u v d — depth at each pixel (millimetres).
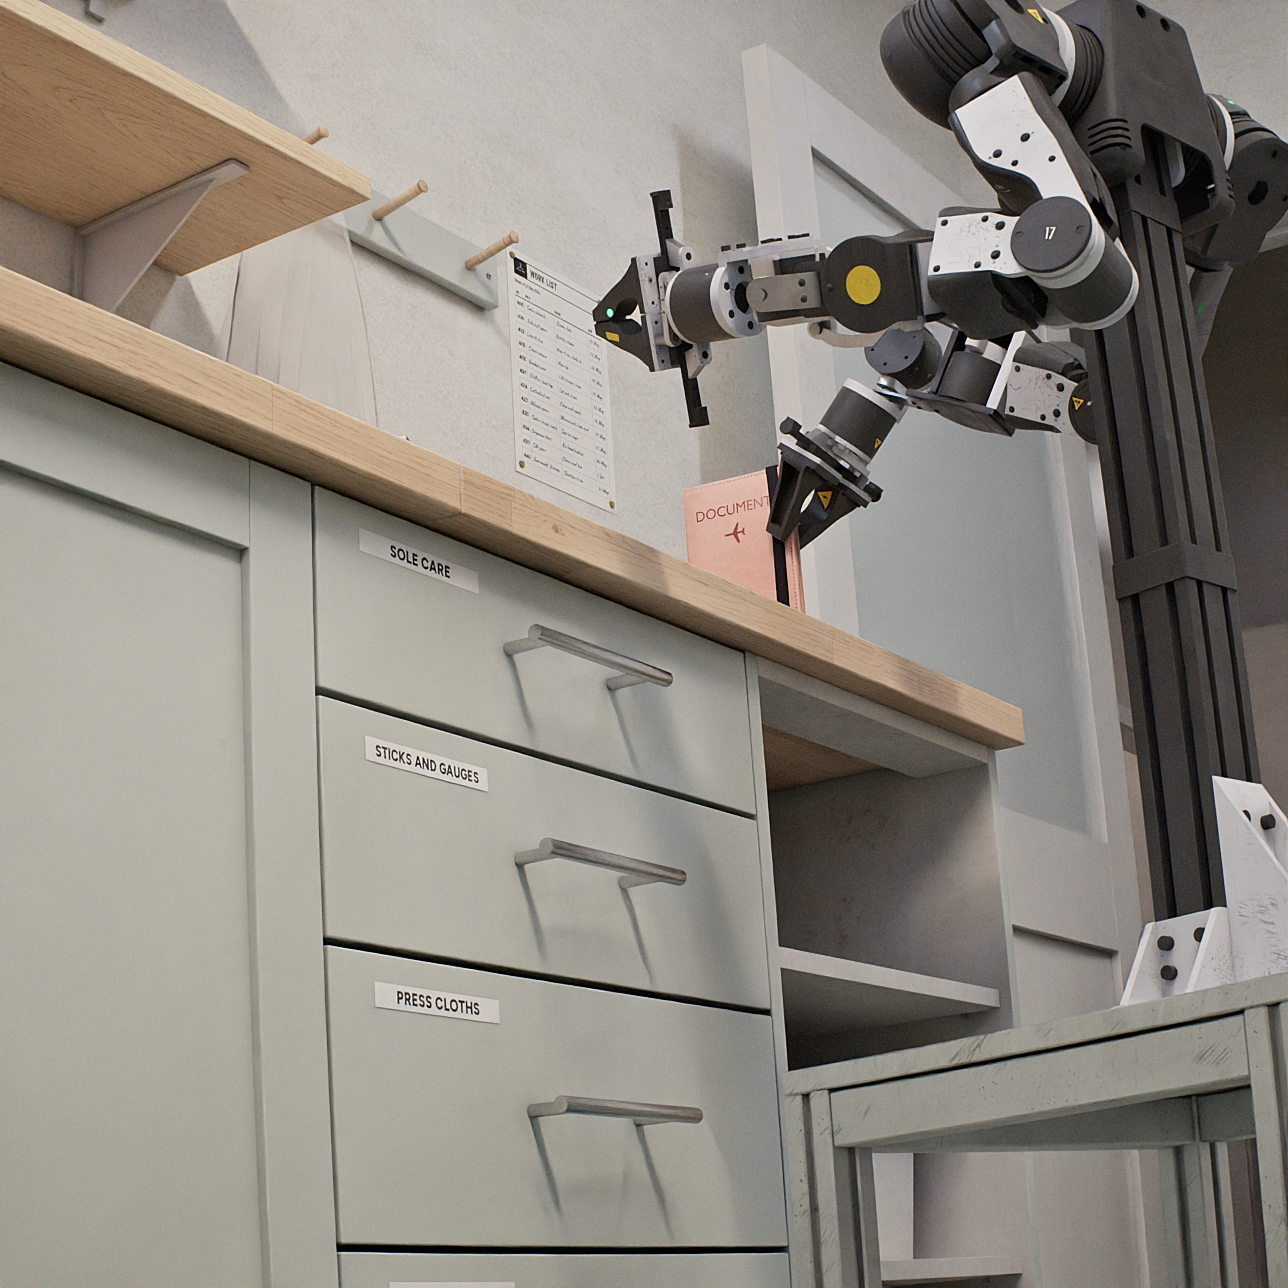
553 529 1726
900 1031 2351
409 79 2792
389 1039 1497
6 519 1319
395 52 2778
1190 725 1604
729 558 2105
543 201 2993
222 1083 1371
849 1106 1515
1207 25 4009
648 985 1761
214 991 1383
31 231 2192
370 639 1568
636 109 3254
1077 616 3807
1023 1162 2249
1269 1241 1262
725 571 2104
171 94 2012
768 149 3219
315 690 1522
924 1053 1472
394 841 1545
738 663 1976
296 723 1487
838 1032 2386
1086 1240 3367
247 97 2518
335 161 2197
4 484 1322
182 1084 1343
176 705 1408
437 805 1592
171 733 1400
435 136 2814
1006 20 1607
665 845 1822
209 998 1378
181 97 2021
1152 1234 3547
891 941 2378
